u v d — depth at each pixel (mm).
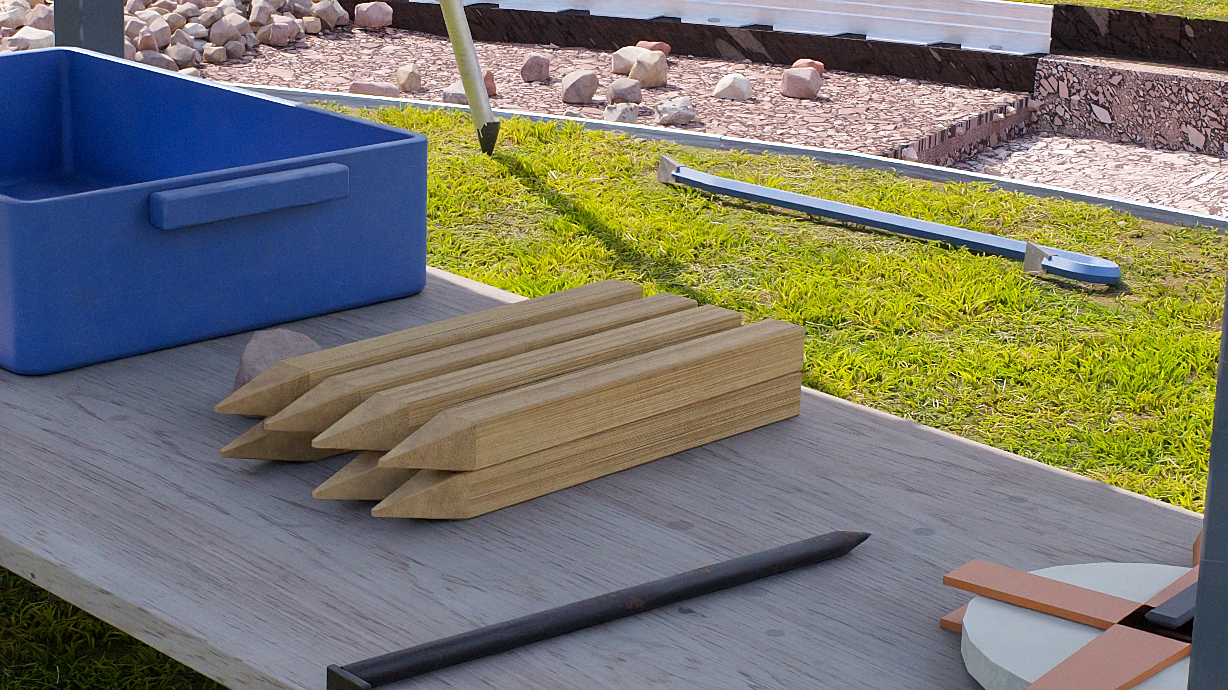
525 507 1306
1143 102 4106
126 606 1179
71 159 1932
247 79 4082
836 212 2762
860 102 4088
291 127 1743
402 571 1218
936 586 1220
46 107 1912
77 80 1909
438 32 4532
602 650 1137
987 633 1117
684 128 3855
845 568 1239
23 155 1907
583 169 2991
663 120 3865
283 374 1343
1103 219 2808
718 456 1389
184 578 1202
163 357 1530
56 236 1469
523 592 1198
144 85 1852
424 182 1656
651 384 1362
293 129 1742
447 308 1648
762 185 2922
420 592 1194
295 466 1354
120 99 1876
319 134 1724
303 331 1590
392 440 1295
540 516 1294
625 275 2528
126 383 1481
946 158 3921
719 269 2577
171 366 1514
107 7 2026
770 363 1432
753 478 1357
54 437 1387
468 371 1350
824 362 2265
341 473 1291
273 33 4303
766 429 1435
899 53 4284
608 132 3161
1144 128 4111
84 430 1400
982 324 2424
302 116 1733
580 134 3163
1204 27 4160
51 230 1466
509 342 1402
